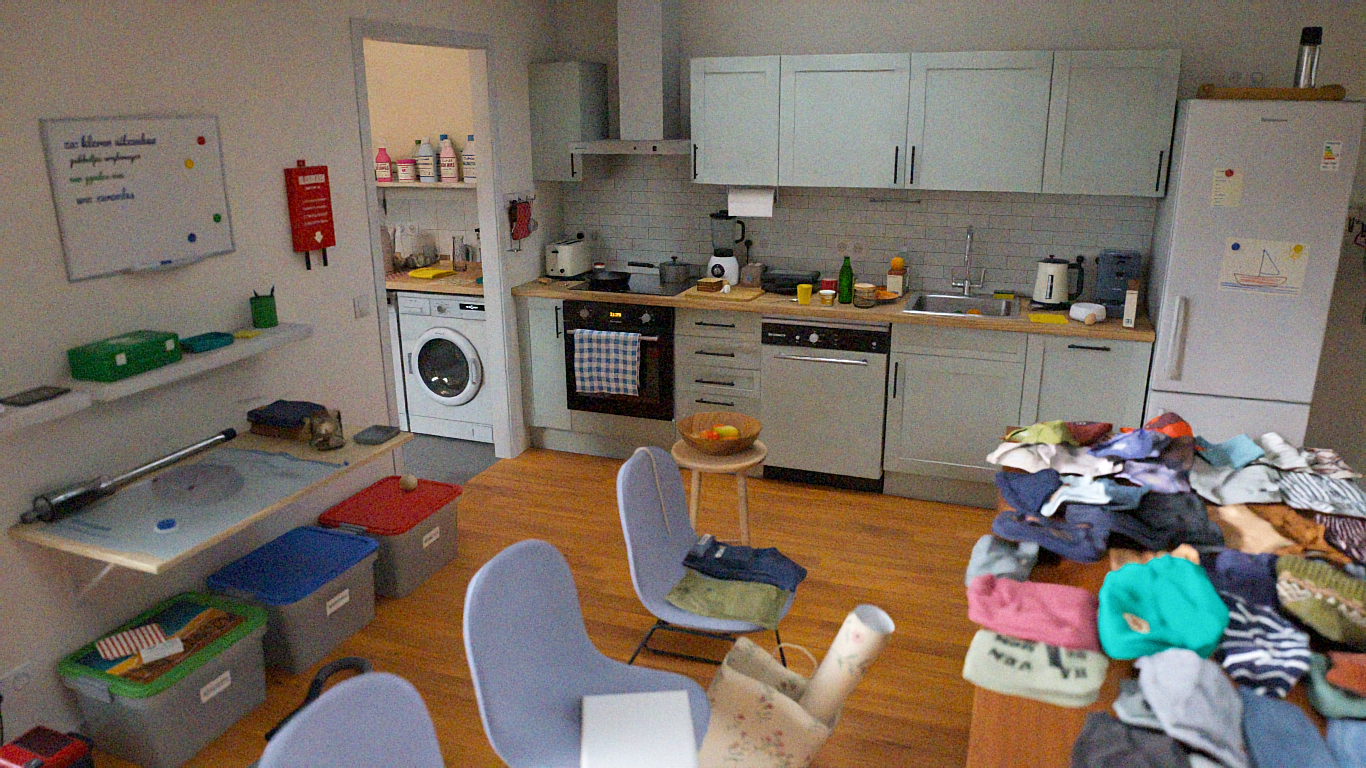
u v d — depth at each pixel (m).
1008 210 4.330
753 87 4.278
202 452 2.936
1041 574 2.084
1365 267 3.793
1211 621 1.705
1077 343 3.840
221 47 2.889
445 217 5.467
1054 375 3.918
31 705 2.486
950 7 4.179
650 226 5.011
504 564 2.042
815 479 4.520
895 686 2.924
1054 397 3.943
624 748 1.943
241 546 3.177
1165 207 3.791
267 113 3.099
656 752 1.930
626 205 5.027
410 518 3.445
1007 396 4.007
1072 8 4.001
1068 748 1.505
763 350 4.341
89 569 2.628
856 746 2.646
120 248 2.620
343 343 3.578
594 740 1.969
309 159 3.307
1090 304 3.927
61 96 2.411
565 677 2.171
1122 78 3.721
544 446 5.043
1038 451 2.653
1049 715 1.591
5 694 2.401
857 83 4.106
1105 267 3.932
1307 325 3.443
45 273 2.423
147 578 2.821
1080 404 3.911
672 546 2.764
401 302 5.027
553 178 4.770
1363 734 1.464
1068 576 2.073
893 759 2.588
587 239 5.162
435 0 3.896
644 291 4.561
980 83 3.923
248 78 3.006
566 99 4.631
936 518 4.140
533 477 4.645
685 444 3.243
